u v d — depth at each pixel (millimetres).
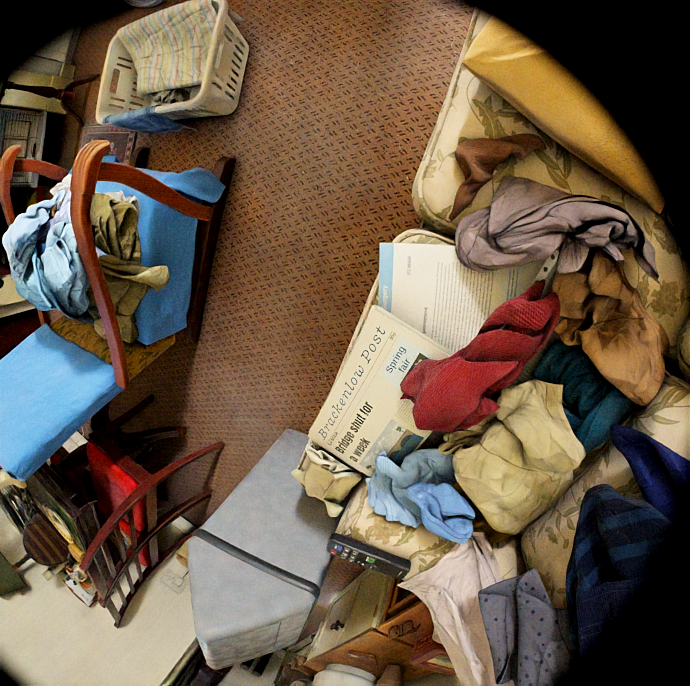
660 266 265
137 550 1265
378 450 543
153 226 805
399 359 468
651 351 277
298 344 1130
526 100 241
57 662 953
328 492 681
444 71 593
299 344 1128
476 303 418
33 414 795
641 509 216
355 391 530
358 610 1101
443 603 484
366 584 1222
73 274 664
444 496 476
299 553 751
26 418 782
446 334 451
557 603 307
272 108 833
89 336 1054
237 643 587
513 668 288
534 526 471
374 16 577
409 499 550
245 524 819
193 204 855
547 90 210
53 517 1003
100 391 919
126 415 1421
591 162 249
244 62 774
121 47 724
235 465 1530
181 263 994
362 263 929
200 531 768
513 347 340
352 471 616
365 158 799
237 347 1250
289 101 804
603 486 296
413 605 721
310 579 683
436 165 382
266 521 837
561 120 226
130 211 738
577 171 288
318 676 1016
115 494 1244
